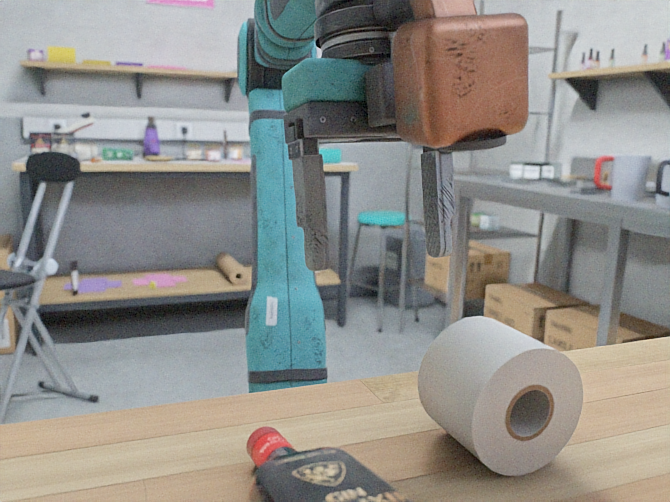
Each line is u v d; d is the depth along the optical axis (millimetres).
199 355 2898
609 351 516
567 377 323
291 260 822
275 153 852
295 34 681
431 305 3834
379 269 3656
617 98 2497
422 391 352
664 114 2292
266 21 706
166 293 2990
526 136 3041
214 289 3075
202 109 3405
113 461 326
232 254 3624
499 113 318
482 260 2873
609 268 1767
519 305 2370
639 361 494
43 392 2449
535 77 2959
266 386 783
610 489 313
